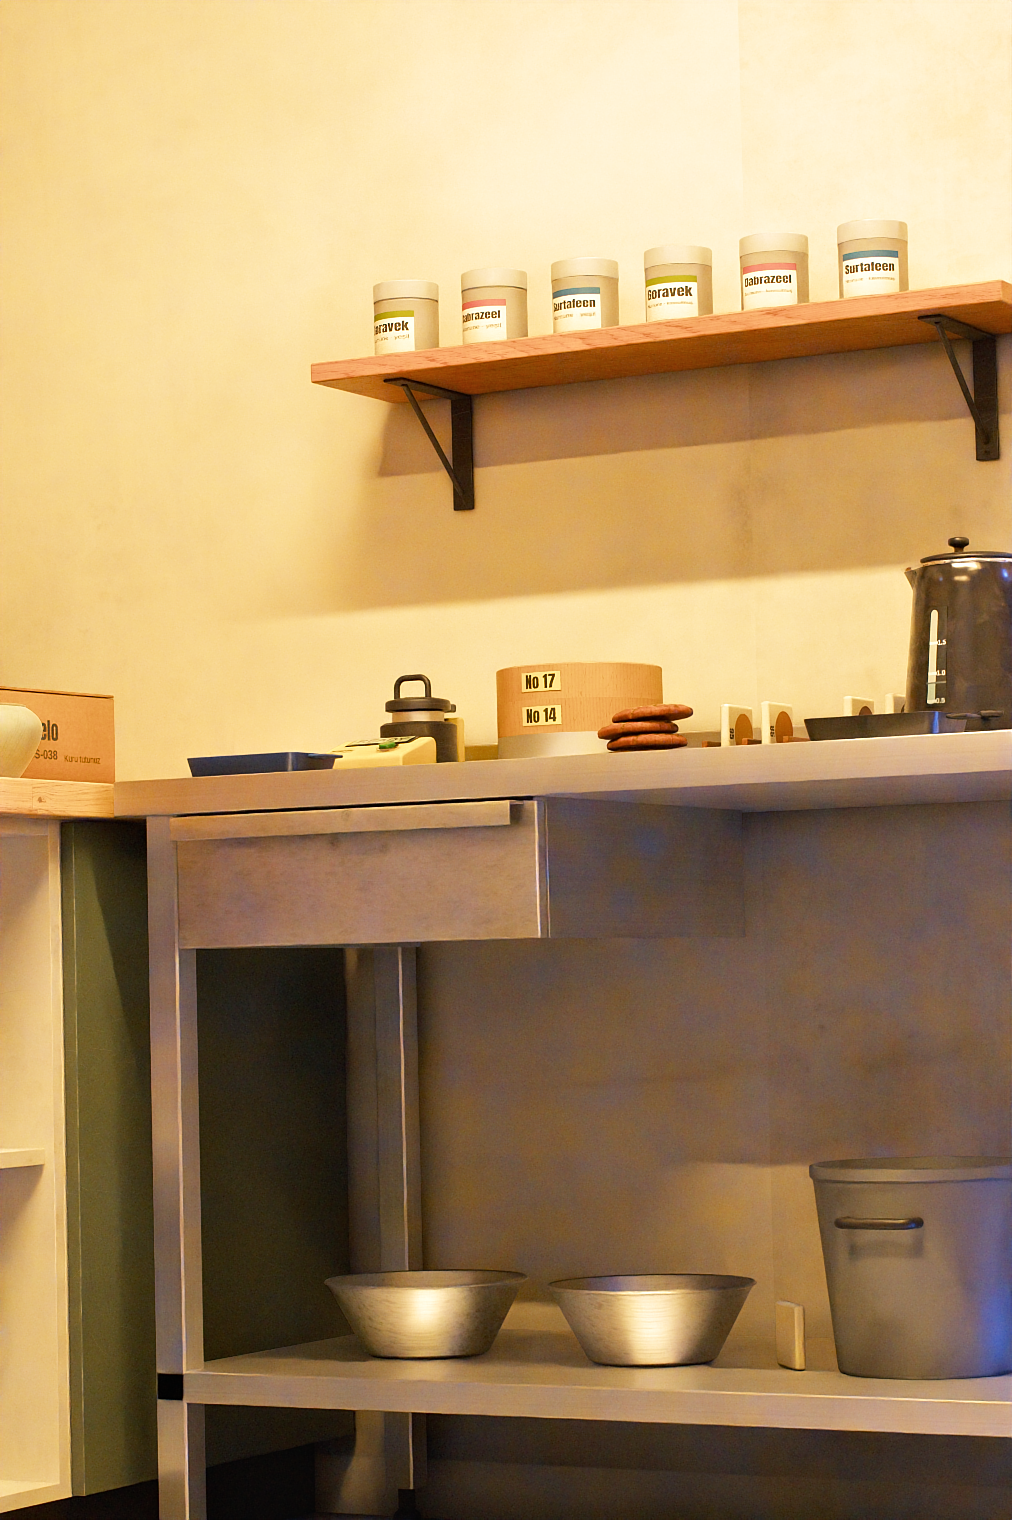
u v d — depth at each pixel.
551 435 4.500
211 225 4.759
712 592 4.384
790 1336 3.910
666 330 4.202
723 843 4.236
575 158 4.500
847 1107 4.272
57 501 4.862
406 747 4.294
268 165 4.720
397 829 3.883
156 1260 4.067
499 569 4.529
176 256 4.784
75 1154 4.082
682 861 4.139
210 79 4.769
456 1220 4.521
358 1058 4.600
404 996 4.502
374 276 4.634
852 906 4.279
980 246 4.234
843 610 4.300
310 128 4.690
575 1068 4.449
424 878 3.904
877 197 4.300
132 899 4.196
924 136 4.274
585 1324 3.980
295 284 4.692
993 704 3.922
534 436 4.512
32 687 4.870
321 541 4.657
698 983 4.373
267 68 4.726
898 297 4.062
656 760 3.761
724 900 4.231
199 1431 4.062
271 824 3.961
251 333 4.722
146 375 4.800
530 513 4.510
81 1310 4.070
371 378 4.412
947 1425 3.603
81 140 4.866
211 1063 4.322
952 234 4.252
